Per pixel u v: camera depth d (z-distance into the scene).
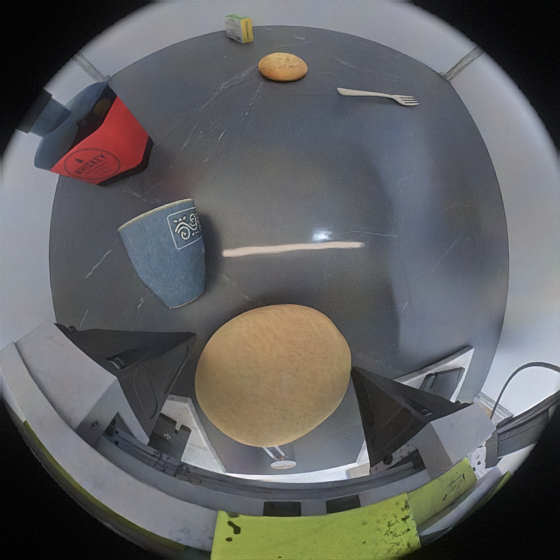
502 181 0.185
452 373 0.202
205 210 0.191
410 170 0.194
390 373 0.220
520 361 0.140
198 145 0.182
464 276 0.213
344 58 0.166
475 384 0.248
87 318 0.194
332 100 0.180
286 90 0.176
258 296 0.202
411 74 0.168
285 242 0.198
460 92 0.155
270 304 0.203
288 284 0.202
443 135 0.188
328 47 0.161
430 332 0.217
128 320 0.198
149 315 0.199
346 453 0.237
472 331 0.226
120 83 0.141
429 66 0.154
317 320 0.091
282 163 0.189
